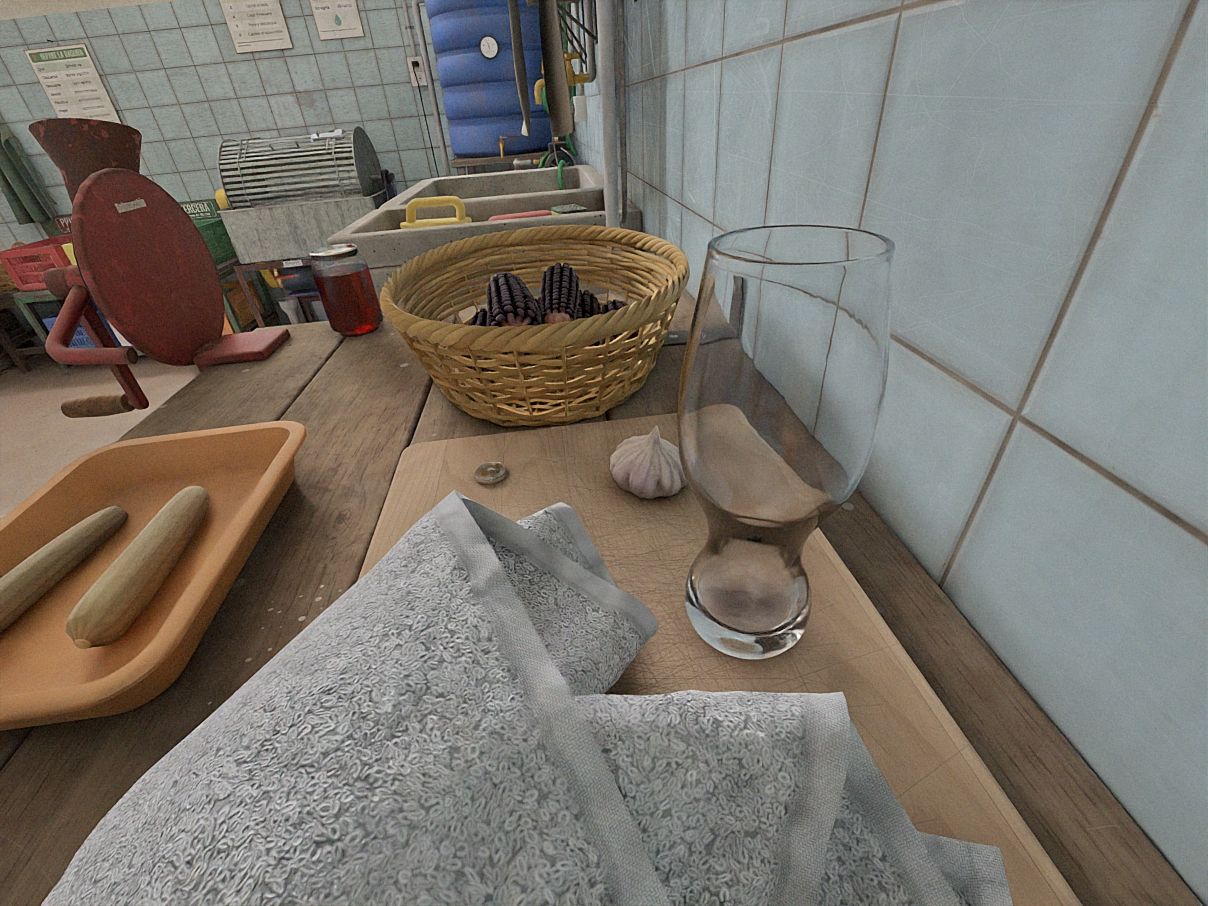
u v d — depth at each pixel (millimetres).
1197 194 145
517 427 437
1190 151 145
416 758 118
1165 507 163
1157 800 174
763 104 421
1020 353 211
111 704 228
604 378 400
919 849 135
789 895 123
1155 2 149
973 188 224
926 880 131
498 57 2219
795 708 139
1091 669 194
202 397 532
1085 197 177
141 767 218
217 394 535
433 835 109
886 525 312
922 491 282
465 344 357
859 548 297
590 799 121
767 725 134
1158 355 160
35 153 2664
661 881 121
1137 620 175
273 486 328
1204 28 138
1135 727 179
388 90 2681
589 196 1290
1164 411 161
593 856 115
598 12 734
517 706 130
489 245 627
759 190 450
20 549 312
